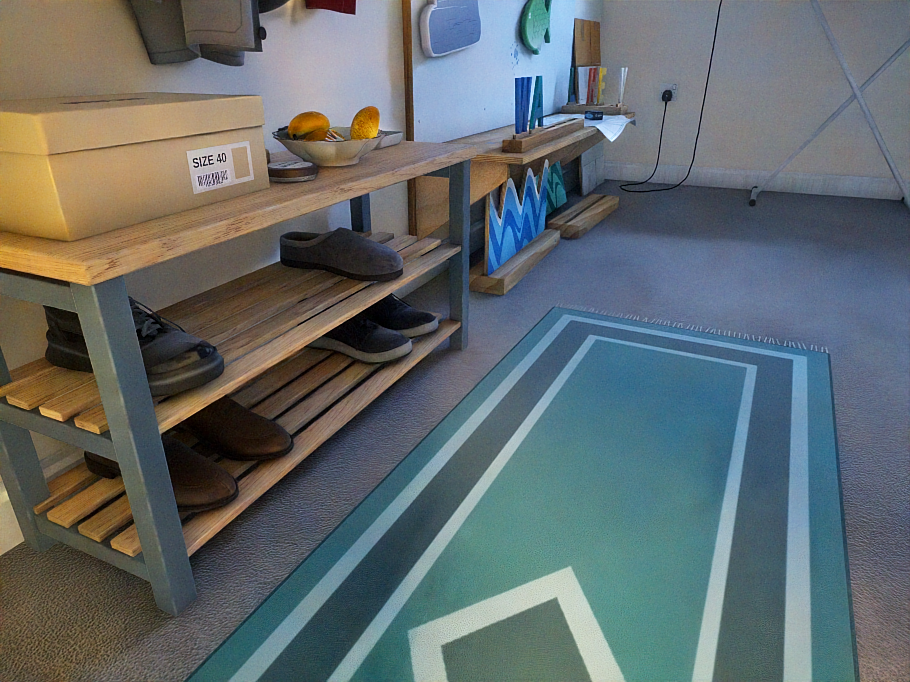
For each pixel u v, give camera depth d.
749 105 3.070
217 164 0.782
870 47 2.792
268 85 1.183
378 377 1.184
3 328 0.832
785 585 0.810
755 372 1.349
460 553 0.861
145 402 0.668
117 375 0.631
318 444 0.992
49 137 0.583
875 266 2.036
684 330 1.555
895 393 1.278
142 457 0.678
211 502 0.830
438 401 1.250
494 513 0.935
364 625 0.753
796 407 1.216
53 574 0.838
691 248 2.233
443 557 0.854
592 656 0.714
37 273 0.602
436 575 0.824
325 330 0.952
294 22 1.215
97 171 0.637
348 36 1.373
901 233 2.404
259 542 0.890
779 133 3.060
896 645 0.737
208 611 0.780
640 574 0.826
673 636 0.739
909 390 1.289
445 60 1.726
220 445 0.949
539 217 2.204
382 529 0.904
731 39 3.000
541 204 2.198
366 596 0.793
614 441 1.109
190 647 0.734
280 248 1.217
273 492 0.991
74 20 0.843
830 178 3.031
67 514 0.834
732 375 1.337
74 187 0.618
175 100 0.750
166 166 0.713
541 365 1.381
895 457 1.076
